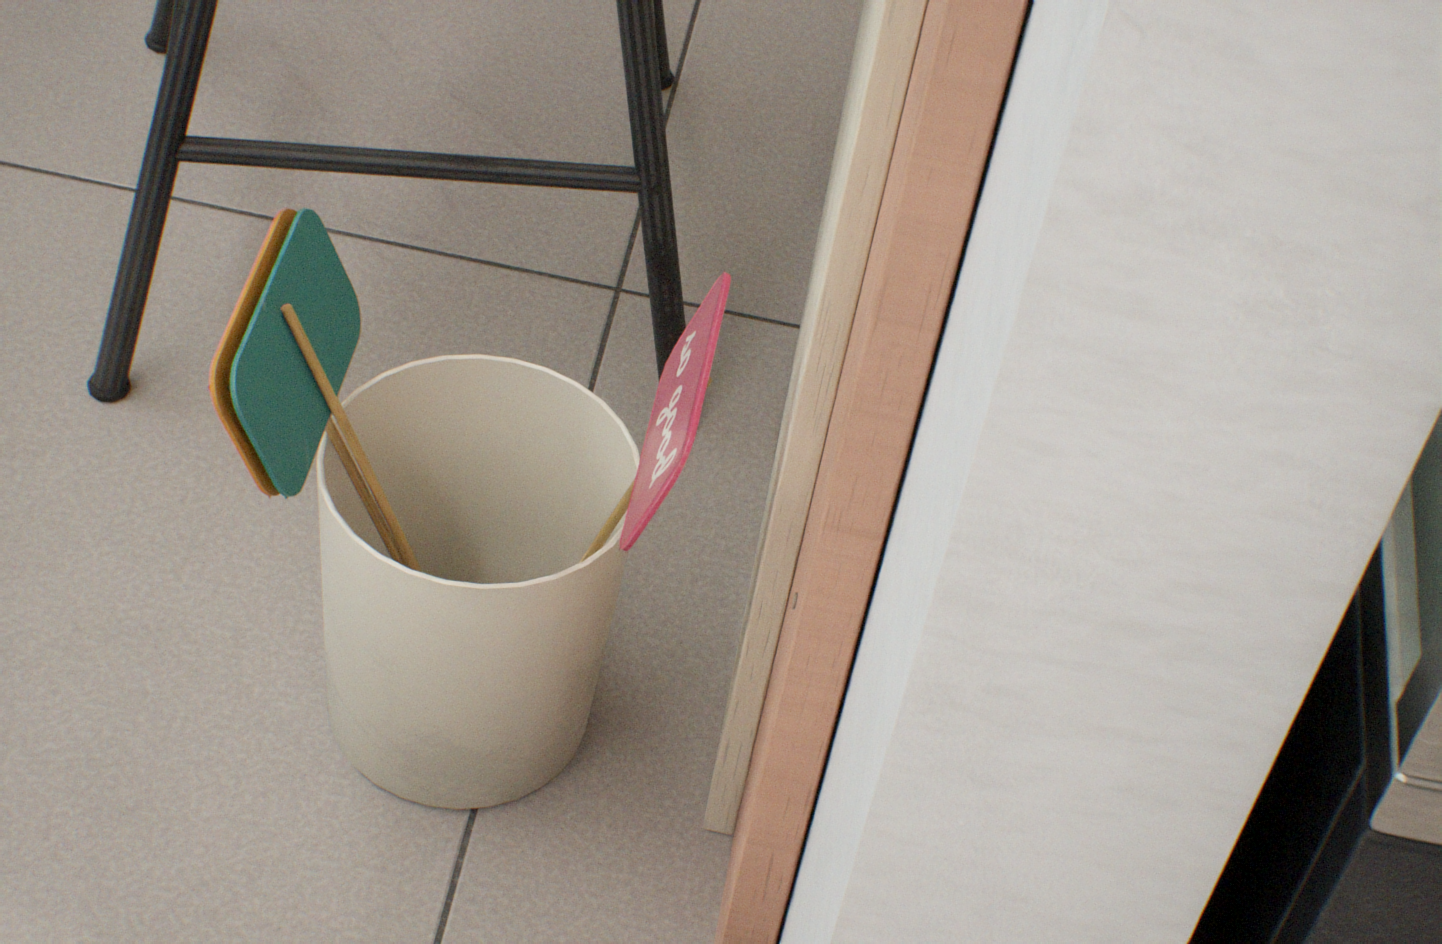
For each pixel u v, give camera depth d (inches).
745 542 62.09
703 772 56.97
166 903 52.68
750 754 53.78
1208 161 25.50
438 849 54.54
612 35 75.87
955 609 30.66
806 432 46.92
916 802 33.37
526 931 53.40
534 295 67.33
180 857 53.51
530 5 76.36
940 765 32.76
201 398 63.00
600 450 54.06
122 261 60.53
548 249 68.69
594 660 54.00
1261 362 27.23
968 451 29.67
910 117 37.55
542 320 66.69
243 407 47.58
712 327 49.36
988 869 34.14
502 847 54.81
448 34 74.80
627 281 68.22
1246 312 26.78
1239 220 25.95
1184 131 25.29
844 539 41.41
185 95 58.08
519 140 71.79
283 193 68.83
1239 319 26.86
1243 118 25.07
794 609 45.01
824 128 74.10
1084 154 25.67
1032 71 31.70
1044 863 33.86
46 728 55.37
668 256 61.50
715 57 75.80
